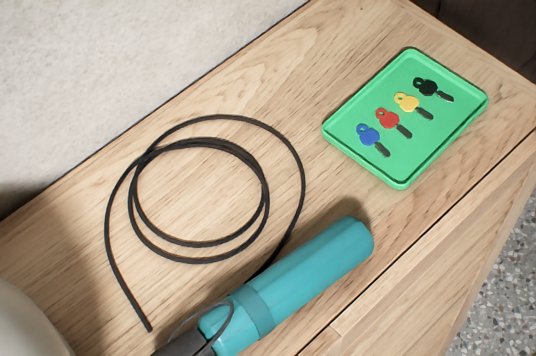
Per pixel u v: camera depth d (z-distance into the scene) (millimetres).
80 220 821
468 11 1464
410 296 905
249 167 854
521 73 2027
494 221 994
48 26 711
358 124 885
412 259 800
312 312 766
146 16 802
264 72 932
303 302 741
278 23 998
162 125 889
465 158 865
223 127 888
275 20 988
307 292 737
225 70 933
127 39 803
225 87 919
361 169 857
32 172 827
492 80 926
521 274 1894
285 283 728
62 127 816
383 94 909
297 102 907
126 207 830
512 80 926
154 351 706
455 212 830
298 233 814
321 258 743
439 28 971
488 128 888
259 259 797
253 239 805
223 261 796
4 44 687
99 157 865
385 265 794
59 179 869
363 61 942
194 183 847
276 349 745
